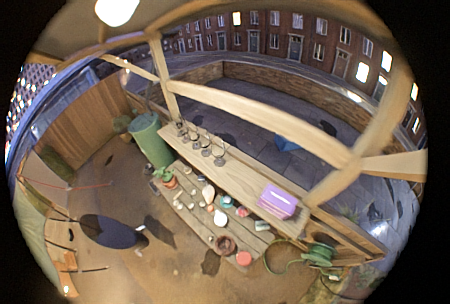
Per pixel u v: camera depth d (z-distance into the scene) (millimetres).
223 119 3242
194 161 762
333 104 2998
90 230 1065
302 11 146
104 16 81
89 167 2537
